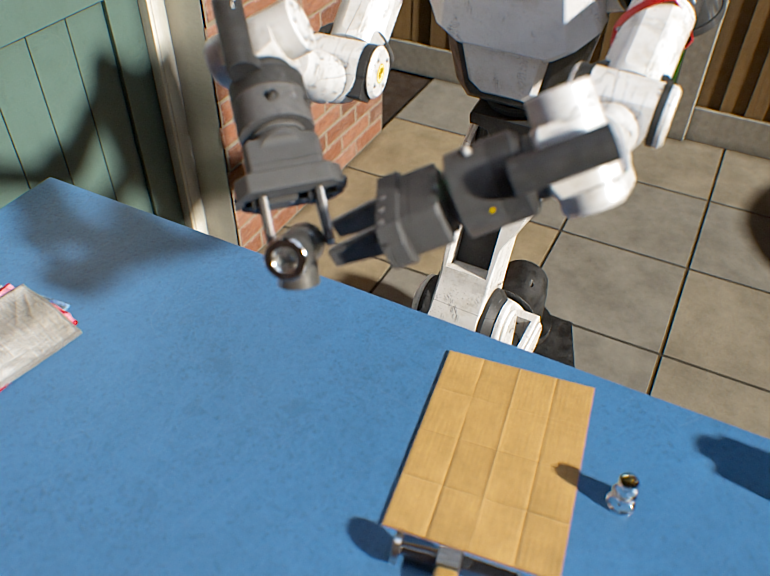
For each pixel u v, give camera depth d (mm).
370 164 2926
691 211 2715
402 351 1064
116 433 950
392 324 1105
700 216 2692
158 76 2001
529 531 849
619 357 2163
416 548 807
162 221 1289
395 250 690
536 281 1894
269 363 1044
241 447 936
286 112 785
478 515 864
